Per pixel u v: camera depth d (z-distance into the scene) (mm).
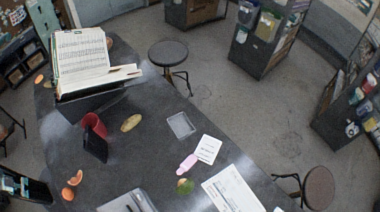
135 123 643
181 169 557
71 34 608
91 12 2767
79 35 617
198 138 646
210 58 2436
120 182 528
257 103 2004
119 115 686
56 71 545
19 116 1672
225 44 2683
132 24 3010
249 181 551
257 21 1675
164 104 728
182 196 517
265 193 521
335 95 1516
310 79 2377
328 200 696
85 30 684
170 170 569
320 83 2352
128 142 620
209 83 2146
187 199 512
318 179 795
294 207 476
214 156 606
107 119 671
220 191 529
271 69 2404
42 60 2229
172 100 742
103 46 712
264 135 1755
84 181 510
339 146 1504
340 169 1451
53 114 662
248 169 578
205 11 2806
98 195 488
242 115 1894
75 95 555
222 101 1994
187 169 556
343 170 1436
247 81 2210
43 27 1774
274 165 1551
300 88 2222
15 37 1448
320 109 1878
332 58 2685
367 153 1533
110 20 3173
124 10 3326
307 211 1211
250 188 535
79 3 2403
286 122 1861
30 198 684
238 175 563
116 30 2884
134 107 712
